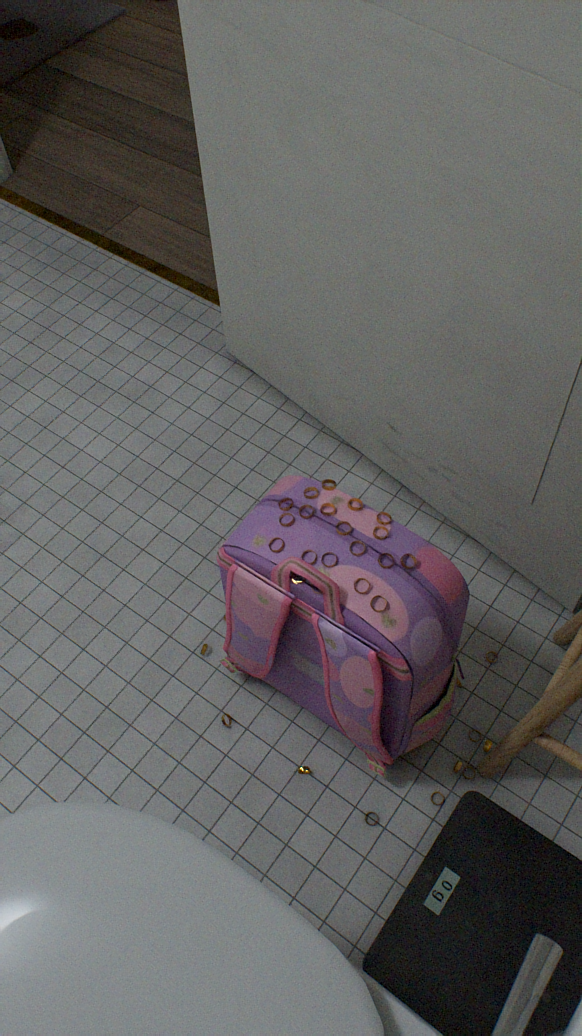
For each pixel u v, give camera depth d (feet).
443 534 4.980
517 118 2.965
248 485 5.241
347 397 5.020
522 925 3.707
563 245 3.149
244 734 4.331
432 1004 3.550
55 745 4.336
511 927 3.705
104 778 4.229
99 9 8.820
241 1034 2.326
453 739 4.274
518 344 3.649
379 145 3.549
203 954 2.446
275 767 4.227
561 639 4.472
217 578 4.867
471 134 3.157
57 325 6.137
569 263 3.179
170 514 5.138
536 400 3.780
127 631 4.694
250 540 3.428
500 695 4.398
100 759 4.285
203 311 6.163
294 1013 2.356
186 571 4.902
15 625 4.742
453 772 4.179
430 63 3.101
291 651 3.866
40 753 4.315
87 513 5.166
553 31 2.679
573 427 3.716
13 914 2.524
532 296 3.420
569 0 2.580
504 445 4.153
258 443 5.431
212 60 4.049
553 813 4.049
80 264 6.520
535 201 3.123
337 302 4.485
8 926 2.504
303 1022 2.343
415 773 4.184
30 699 4.485
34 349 6.003
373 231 3.915
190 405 5.641
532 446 3.996
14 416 5.645
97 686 4.513
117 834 2.657
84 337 6.054
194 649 4.616
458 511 4.861
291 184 4.164
